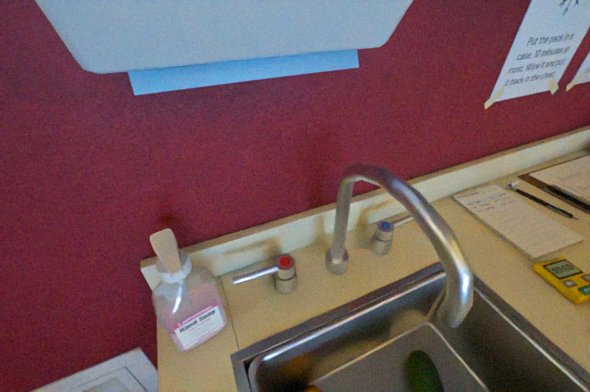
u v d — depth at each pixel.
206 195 0.413
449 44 0.447
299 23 0.230
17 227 0.329
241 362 0.375
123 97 0.301
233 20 0.206
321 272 0.495
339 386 0.498
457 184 0.659
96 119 0.302
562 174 0.740
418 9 0.390
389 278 0.484
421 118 0.514
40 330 0.421
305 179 0.477
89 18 0.171
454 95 0.517
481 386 0.498
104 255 0.396
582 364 0.375
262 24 0.218
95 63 0.200
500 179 0.728
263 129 0.393
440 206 0.640
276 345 0.396
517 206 0.626
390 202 0.583
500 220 0.589
